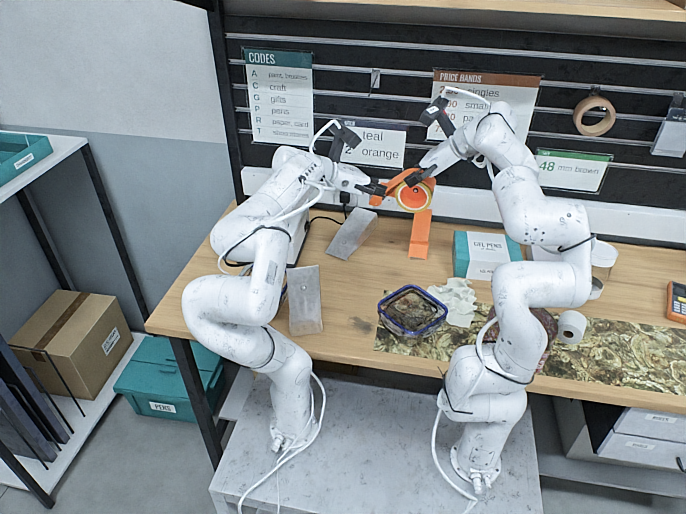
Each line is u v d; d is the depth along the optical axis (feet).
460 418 3.170
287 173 3.133
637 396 3.646
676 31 3.968
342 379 4.479
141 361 6.637
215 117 5.291
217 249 2.780
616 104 4.285
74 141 5.499
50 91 5.470
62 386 6.548
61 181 6.301
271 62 4.635
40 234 6.692
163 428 6.641
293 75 4.676
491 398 3.144
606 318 4.313
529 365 2.816
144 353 6.745
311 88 4.725
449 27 4.151
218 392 6.962
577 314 4.022
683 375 3.794
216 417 6.792
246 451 3.895
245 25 4.462
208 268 4.819
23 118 5.778
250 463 3.814
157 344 6.881
